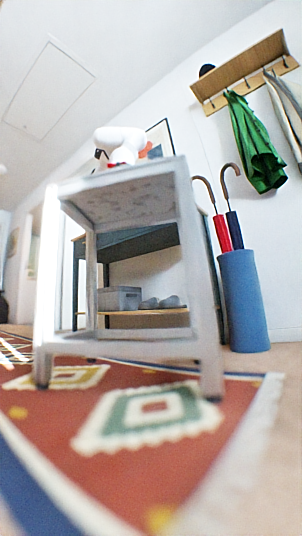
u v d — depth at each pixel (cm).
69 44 158.2
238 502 13.0
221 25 137.0
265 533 8.8
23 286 339.3
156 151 173.4
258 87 114.6
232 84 130.8
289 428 23.0
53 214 66.4
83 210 87.3
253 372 50.8
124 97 214.4
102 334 82.5
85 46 160.9
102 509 14.1
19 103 213.0
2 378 55.8
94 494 16.2
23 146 279.0
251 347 74.8
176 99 170.0
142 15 135.8
